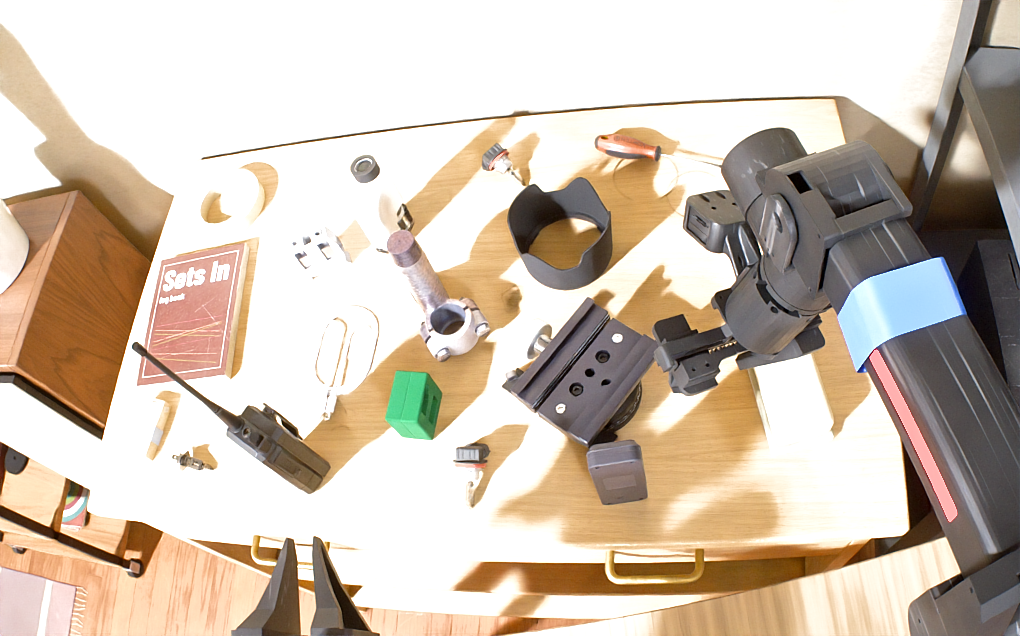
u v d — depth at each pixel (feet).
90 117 3.250
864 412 2.181
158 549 5.512
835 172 1.289
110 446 2.770
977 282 2.937
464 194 2.932
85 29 2.749
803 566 3.253
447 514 2.350
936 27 2.418
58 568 5.625
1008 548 0.903
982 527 0.939
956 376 1.059
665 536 2.163
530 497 2.317
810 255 1.324
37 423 3.458
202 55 2.906
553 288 2.637
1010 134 2.171
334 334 2.765
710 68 2.806
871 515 2.030
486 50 2.840
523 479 2.349
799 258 1.390
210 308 2.908
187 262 3.059
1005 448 0.978
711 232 1.804
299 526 2.439
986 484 0.962
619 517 2.223
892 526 1.997
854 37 2.548
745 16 2.552
